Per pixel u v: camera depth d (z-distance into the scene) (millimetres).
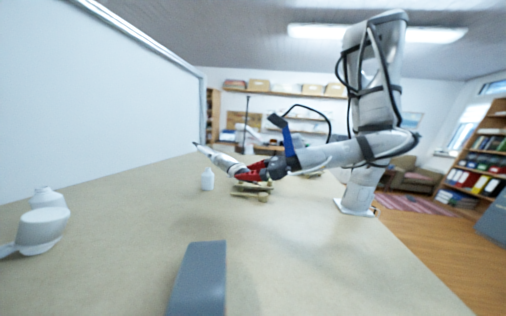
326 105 3163
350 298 296
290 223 511
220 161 382
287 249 401
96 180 699
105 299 261
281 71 3053
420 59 2126
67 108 580
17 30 447
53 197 403
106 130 722
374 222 560
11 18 435
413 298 306
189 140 1394
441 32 1445
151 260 338
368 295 305
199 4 1468
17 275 285
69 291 268
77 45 575
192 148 1467
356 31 325
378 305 288
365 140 295
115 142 771
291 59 2481
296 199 686
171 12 1614
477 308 991
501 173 1934
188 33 1986
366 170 552
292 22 1605
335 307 279
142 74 843
